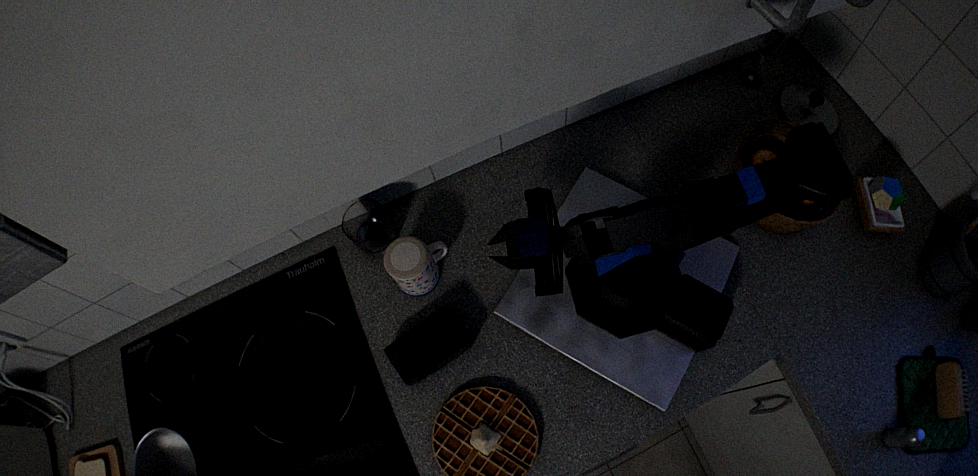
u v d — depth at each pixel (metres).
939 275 0.687
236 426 0.746
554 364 0.761
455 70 0.223
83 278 0.663
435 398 0.754
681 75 0.985
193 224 0.226
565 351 0.758
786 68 0.996
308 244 0.901
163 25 0.134
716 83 0.988
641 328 0.752
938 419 0.608
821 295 0.756
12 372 0.759
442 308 0.774
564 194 0.897
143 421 0.756
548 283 0.623
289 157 0.222
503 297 0.808
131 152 0.169
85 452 0.732
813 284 0.767
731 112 0.949
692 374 0.728
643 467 1.437
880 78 0.837
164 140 0.174
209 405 0.766
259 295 0.856
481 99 0.251
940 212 0.792
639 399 0.721
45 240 0.179
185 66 0.152
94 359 0.825
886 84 0.827
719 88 0.981
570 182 0.907
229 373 0.791
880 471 0.600
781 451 0.853
